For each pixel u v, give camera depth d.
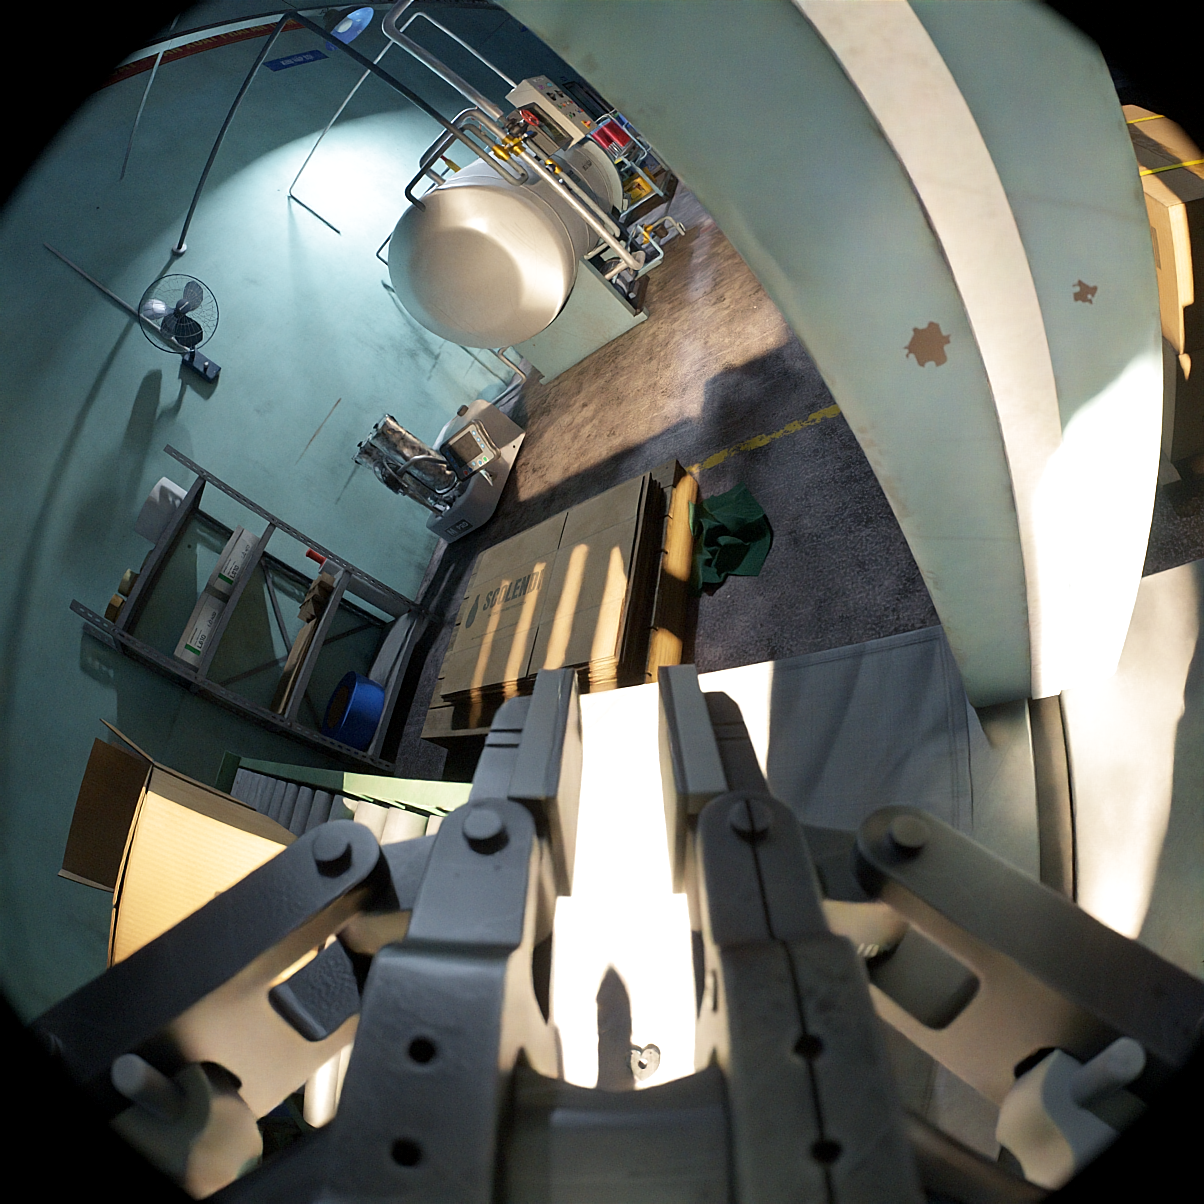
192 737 1.719
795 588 1.192
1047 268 0.058
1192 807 0.117
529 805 0.065
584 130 2.154
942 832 0.051
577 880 0.326
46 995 0.738
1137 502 0.091
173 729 1.658
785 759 0.277
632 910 0.288
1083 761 0.167
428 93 3.673
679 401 1.953
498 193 1.869
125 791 0.710
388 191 3.120
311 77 2.513
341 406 2.639
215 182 1.960
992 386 0.079
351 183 2.842
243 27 1.103
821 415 1.400
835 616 1.084
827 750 0.263
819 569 1.170
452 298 2.274
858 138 0.051
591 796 0.357
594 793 0.356
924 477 0.107
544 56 6.276
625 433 2.104
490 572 1.809
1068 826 0.167
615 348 2.695
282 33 2.190
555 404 2.830
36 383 1.222
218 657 1.900
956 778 0.208
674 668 0.095
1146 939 0.106
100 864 0.607
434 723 1.733
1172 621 0.156
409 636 2.280
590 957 0.286
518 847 0.055
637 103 0.054
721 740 0.081
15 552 1.160
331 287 2.661
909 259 0.066
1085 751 0.169
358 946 0.051
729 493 1.503
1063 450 0.088
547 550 1.612
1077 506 0.100
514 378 3.748
